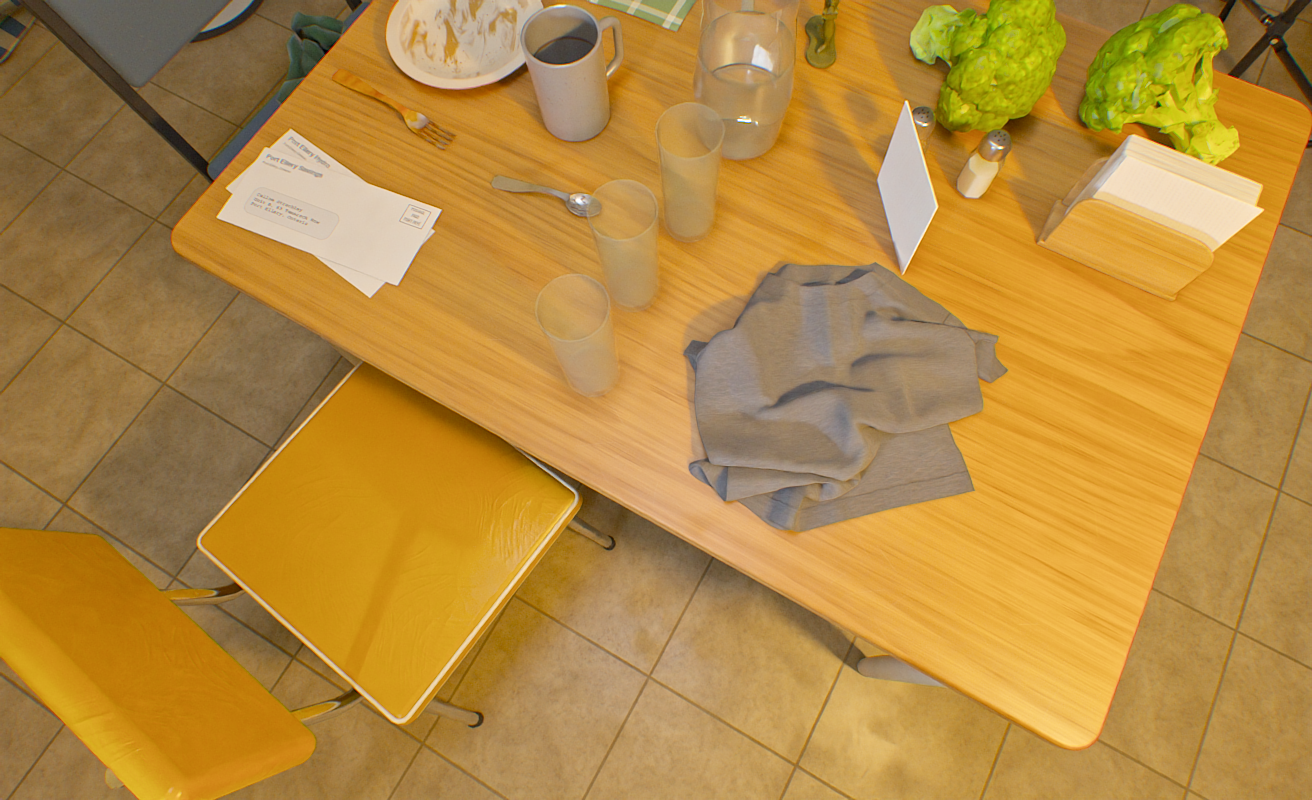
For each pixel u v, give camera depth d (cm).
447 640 94.8
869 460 70.7
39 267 169.8
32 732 136.9
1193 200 68.0
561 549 145.0
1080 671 66.2
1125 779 128.9
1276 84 176.0
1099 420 73.7
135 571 80.5
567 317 79.3
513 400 76.3
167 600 79.5
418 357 78.3
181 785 57.6
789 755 131.8
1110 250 75.7
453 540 98.5
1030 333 77.0
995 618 67.9
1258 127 84.5
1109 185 71.1
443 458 102.3
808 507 71.5
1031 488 71.7
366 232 83.2
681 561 143.5
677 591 141.7
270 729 70.8
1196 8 73.5
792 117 86.9
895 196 78.4
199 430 155.5
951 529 70.7
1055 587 68.6
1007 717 65.5
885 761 131.0
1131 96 76.0
